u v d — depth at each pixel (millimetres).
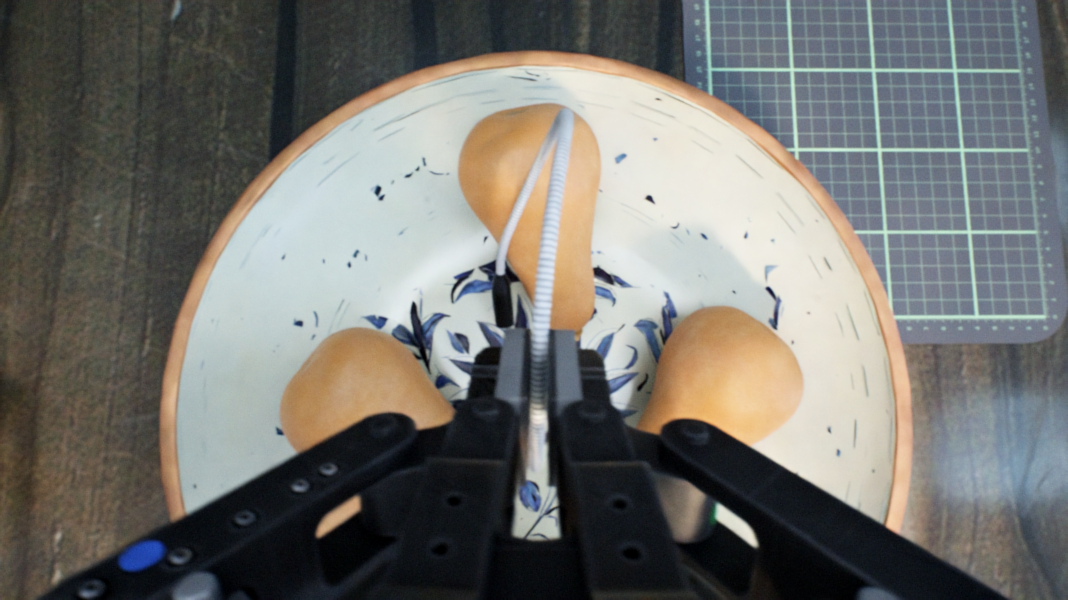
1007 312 350
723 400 260
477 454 104
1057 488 341
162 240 348
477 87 299
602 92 301
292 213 299
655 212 329
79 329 341
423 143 313
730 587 102
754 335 265
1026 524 338
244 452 295
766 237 310
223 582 83
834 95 363
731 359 259
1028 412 346
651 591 71
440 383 329
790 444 308
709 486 100
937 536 337
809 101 363
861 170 358
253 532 86
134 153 354
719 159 305
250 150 355
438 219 331
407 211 326
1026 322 349
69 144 354
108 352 340
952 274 352
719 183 311
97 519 330
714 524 113
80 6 364
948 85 365
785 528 89
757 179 300
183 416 275
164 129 356
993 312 350
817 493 95
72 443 334
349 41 364
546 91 304
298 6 366
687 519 109
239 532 86
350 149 300
